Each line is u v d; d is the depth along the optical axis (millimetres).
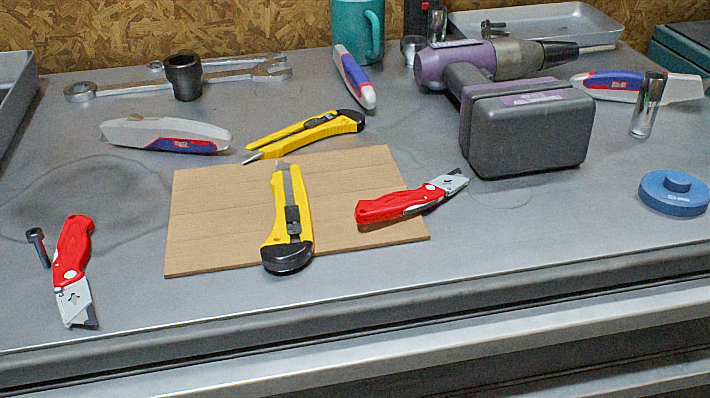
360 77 736
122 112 760
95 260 526
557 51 782
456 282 496
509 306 513
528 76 814
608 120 707
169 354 463
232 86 814
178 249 527
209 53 922
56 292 478
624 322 510
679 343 595
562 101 580
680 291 526
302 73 844
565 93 593
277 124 722
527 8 952
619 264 509
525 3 975
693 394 661
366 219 526
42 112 766
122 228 562
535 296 508
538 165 607
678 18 1048
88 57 890
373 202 541
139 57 904
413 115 731
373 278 497
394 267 507
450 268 504
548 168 615
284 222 533
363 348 483
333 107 755
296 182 584
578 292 524
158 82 812
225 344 469
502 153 589
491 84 631
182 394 453
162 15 875
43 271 516
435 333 494
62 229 563
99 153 677
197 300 482
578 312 509
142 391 455
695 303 515
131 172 642
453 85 716
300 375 467
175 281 501
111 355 451
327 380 477
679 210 549
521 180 609
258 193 594
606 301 518
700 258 522
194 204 582
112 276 508
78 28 863
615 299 520
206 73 833
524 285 497
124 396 452
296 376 466
